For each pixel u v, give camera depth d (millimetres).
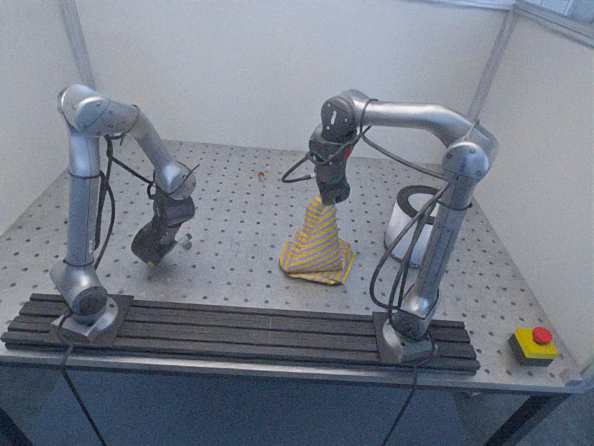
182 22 1279
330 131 667
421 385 864
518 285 1084
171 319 834
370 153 1585
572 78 978
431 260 686
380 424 1344
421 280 723
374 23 1278
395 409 1392
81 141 615
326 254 988
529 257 1090
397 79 1394
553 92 1045
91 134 587
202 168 1406
